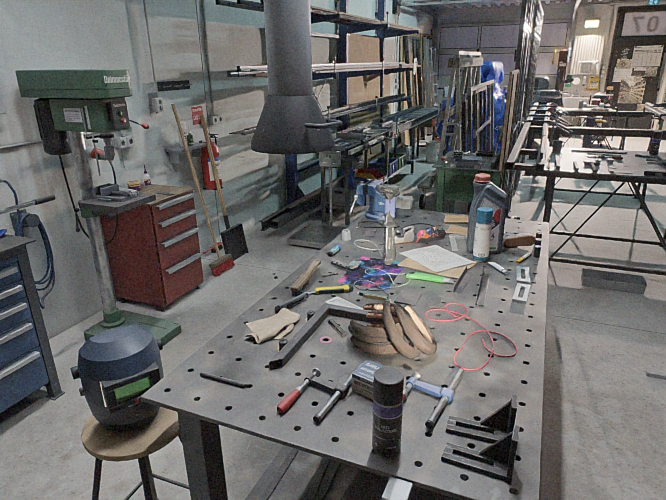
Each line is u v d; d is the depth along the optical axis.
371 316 1.629
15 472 2.179
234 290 3.890
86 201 2.834
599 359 2.932
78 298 3.401
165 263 3.464
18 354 2.429
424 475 1.057
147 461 1.841
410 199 2.701
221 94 4.586
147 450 1.453
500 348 1.517
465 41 11.640
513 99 4.009
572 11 10.658
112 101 2.649
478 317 1.700
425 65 11.169
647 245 4.691
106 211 2.755
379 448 1.101
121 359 1.422
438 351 1.506
